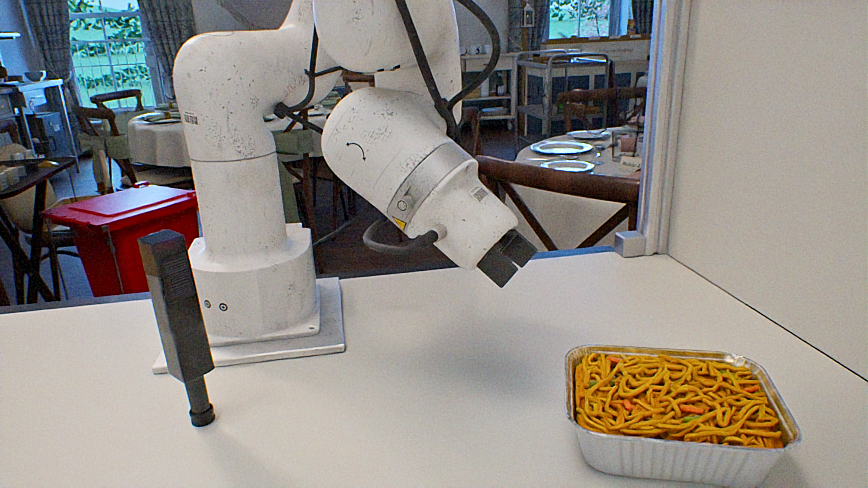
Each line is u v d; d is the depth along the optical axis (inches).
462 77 289.37
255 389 20.78
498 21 283.85
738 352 21.73
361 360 22.32
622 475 16.06
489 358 22.07
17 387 21.55
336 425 18.69
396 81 19.95
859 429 17.47
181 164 124.26
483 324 24.60
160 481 16.65
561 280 28.47
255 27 246.58
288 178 116.74
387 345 23.30
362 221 159.33
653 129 28.94
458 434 18.02
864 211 19.23
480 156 58.41
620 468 15.93
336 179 140.84
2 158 95.44
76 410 20.05
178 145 123.04
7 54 230.05
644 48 211.16
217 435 18.47
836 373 20.22
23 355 23.77
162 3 250.85
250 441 18.13
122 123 150.65
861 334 19.79
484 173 58.10
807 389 19.43
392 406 19.51
